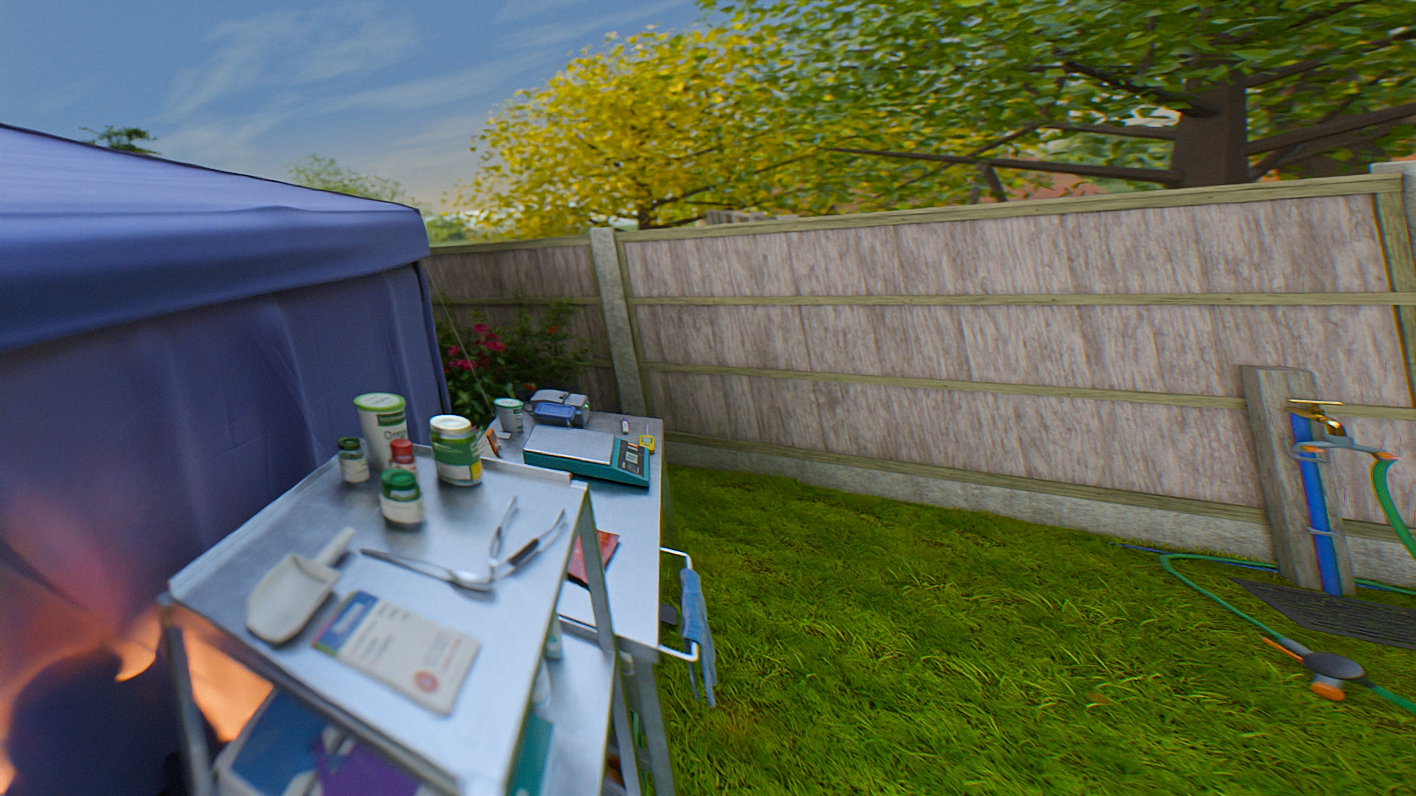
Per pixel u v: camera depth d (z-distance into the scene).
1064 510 1.861
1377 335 1.495
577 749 0.682
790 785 1.153
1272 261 1.583
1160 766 1.111
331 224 1.426
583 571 1.006
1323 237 1.527
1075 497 1.841
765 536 1.983
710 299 2.439
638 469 1.350
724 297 2.405
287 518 0.831
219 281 1.042
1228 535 1.663
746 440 2.431
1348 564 1.487
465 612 0.590
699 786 1.156
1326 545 1.492
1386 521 1.516
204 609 0.638
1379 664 1.286
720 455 2.480
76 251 0.753
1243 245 1.607
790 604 1.641
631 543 1.096
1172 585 1.587
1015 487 1.924
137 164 1.918
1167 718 1.201
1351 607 1.448
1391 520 1.385
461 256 3.227
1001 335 1.926
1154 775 1.099
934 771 1.137
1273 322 1.589
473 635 0.556
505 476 0.897
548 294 2.922
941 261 1.999
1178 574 1.612
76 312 0.788
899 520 2.009
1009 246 1.891
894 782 1.124
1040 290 1.860
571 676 0.791
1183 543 1.716
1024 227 1.864
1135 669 1.331
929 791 1.107
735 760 1.202
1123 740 1.161
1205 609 1.490
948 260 1.987
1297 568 1.536
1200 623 1.445
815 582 1.727
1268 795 1.050
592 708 0.736
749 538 1.985
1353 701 1.207
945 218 1.962
